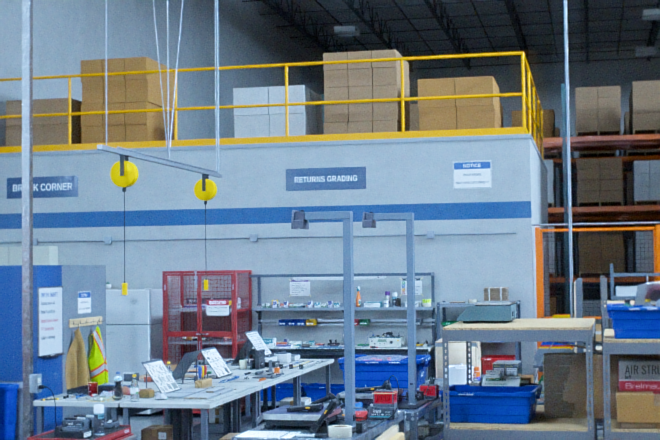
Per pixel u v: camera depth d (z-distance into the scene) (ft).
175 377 36.564
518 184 50.066
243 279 52.532
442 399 24.668
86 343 45.109
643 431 23.070
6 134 56.935
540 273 49.729
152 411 50.939
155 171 53.630
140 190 53.752
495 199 50.253
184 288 53.114
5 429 39.190
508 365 26.557
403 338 49.740
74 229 54.382
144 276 53.550
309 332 51.787
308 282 51.881
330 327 51.592
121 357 50.945
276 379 36.962
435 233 50.753
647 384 23.633
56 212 54.607
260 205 52.494
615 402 24.806
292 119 53.886
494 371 26.396
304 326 51.846
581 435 23.340
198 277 50.390
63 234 54.491
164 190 53.501
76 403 31.156
